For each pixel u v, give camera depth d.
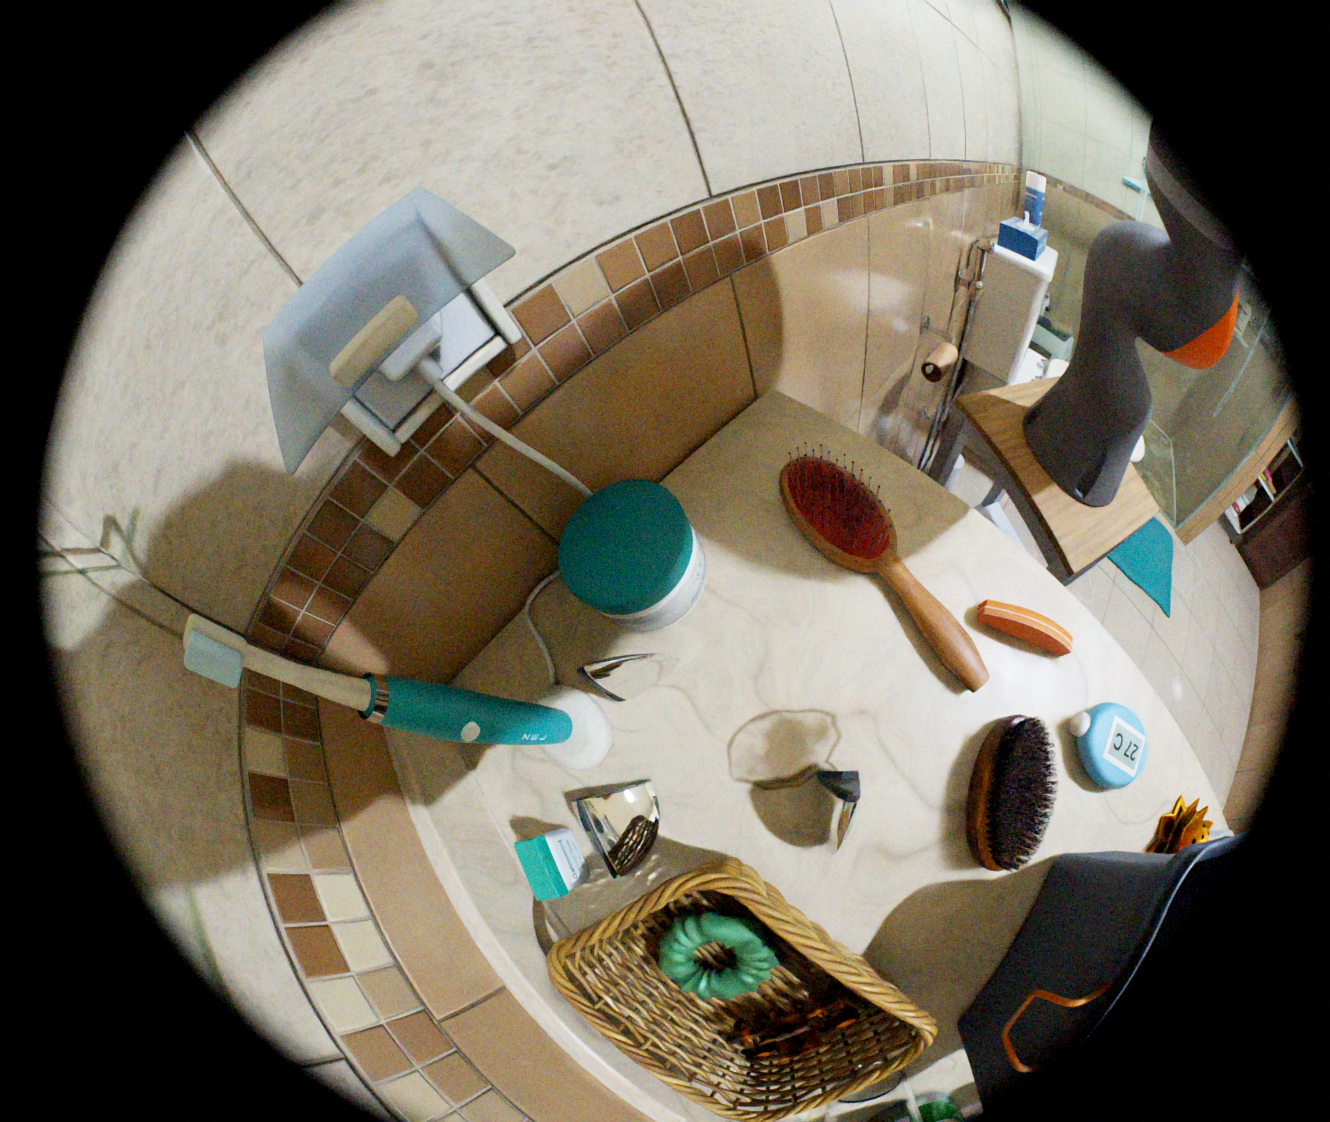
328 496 0.152
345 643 0.206
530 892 0.185
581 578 0.232
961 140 0.223
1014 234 0.399
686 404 0.308
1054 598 0.177
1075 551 0.320
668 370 0.272
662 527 0.231
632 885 0.183
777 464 0.310
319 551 0.162
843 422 0.540
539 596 0.321
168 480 0.055
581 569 0.235
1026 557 0.200
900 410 0.712
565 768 0.240
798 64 0.102
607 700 0.257
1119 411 0.213
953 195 0.320
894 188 0.255
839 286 0.325
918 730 0.183
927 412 0.859
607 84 0.089
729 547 0.287
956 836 0.137
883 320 0.429
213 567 0.098
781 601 0.254
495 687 0.290
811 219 0.240
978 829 0.123
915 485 0.260
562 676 0.277
